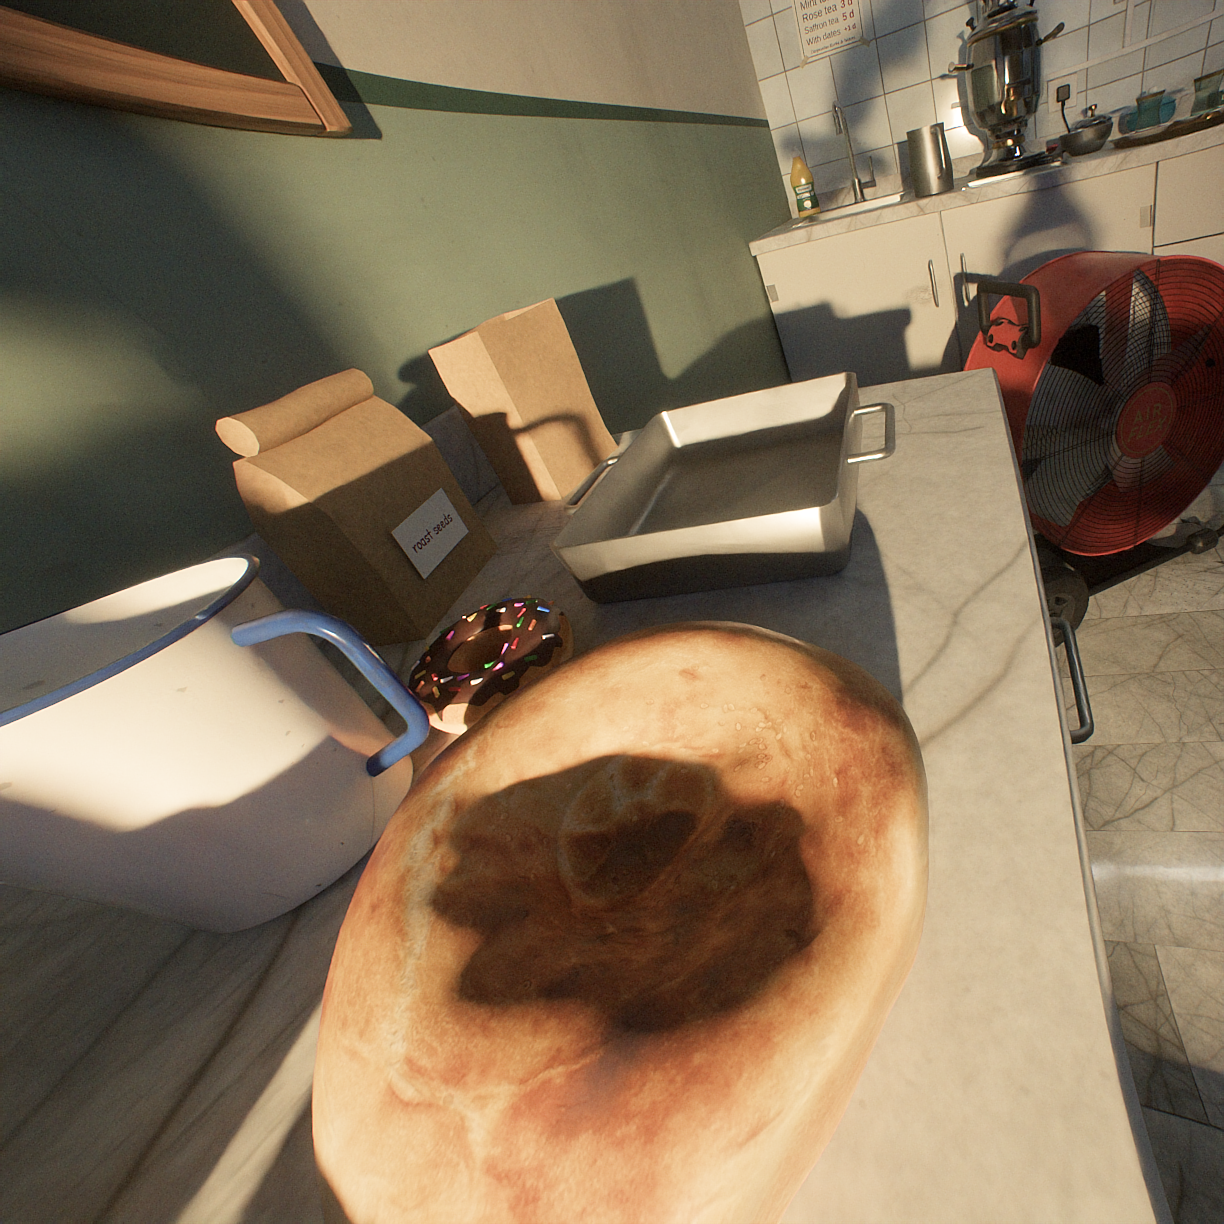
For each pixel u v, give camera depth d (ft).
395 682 0.785
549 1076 0.441
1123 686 3.821
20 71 1.155
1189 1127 2.147
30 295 1.148
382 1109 0.459
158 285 1.293
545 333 1.801
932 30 5.425
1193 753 3.294
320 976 0.712
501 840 0.681
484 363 1.622
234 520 1.368
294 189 1.570
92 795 0.625
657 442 1.715
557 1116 0.426
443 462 1.513
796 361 5.879
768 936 0.517
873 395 1.880
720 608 1.156
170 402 1.283
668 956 0.524
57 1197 0.626
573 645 1.107
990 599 0.977
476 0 2.289
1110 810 3.171
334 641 0.724
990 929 0.569
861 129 6.050
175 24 1.379
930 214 4.822
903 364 5.677
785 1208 0.426
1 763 0.582
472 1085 0.445
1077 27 5.216
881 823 0.567
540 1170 0.411
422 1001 0.502
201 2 1.430
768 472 1.583
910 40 5.503
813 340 5.714
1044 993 0.512
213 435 1.346
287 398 1.188
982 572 1.039
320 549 1.242
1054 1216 0.413
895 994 0.497
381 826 0.866
